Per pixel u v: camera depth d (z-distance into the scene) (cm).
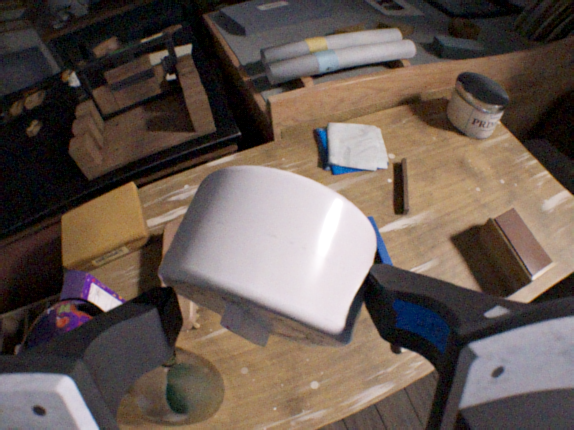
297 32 88.1
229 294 8.9
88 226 47.5
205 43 232.1
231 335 42.5
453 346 5.0
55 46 173.1
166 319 10.5
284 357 40.4
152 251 50.5
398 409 106.3
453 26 84.7
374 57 68.7
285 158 59.1
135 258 49.9
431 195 52.6
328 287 9.5
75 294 33.0
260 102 69.0
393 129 61.9
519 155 56.8
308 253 9.5
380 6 101.3
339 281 9.8
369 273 11.5
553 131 100.5
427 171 55.5
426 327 8.8
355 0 105.2
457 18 86.8
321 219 10.0
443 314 8.0
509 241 39.7
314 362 39.8
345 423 105.9
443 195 52.4
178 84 70.1
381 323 10.3
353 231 10.6
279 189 10.2
